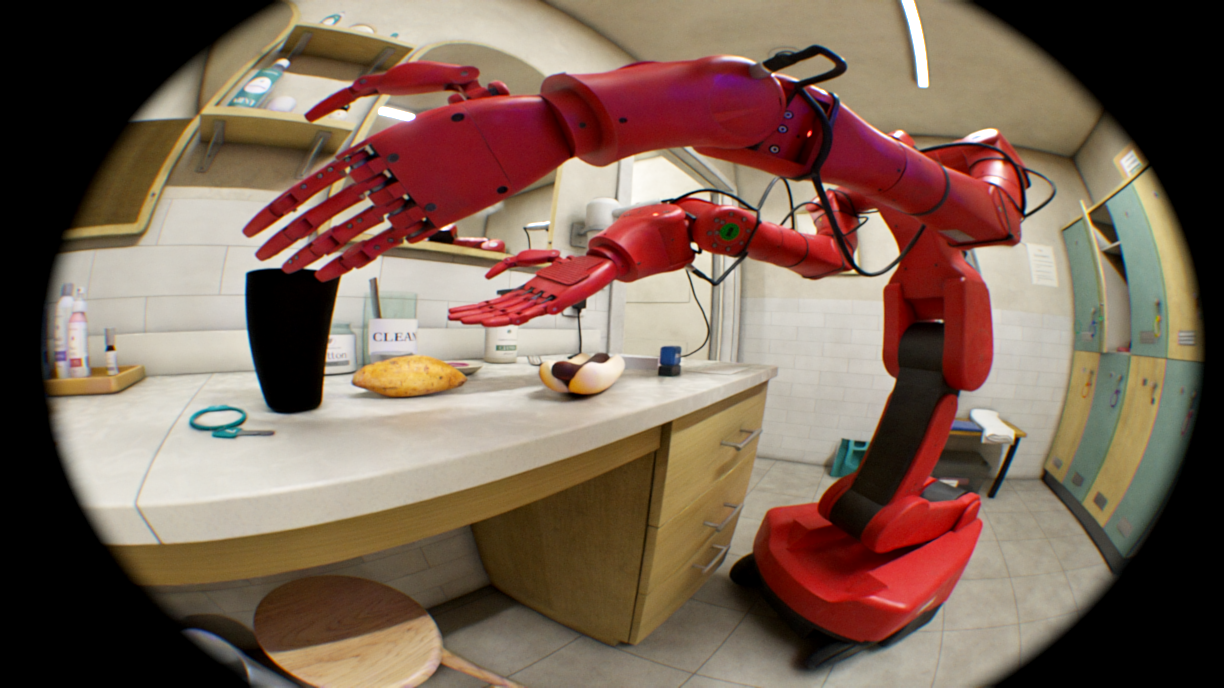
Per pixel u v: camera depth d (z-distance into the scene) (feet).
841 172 0.636
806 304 6.018
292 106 0.767
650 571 1.445
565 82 0.383
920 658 0.704
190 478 0.218
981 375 1.418
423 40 1.195
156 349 0.666
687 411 1.310
